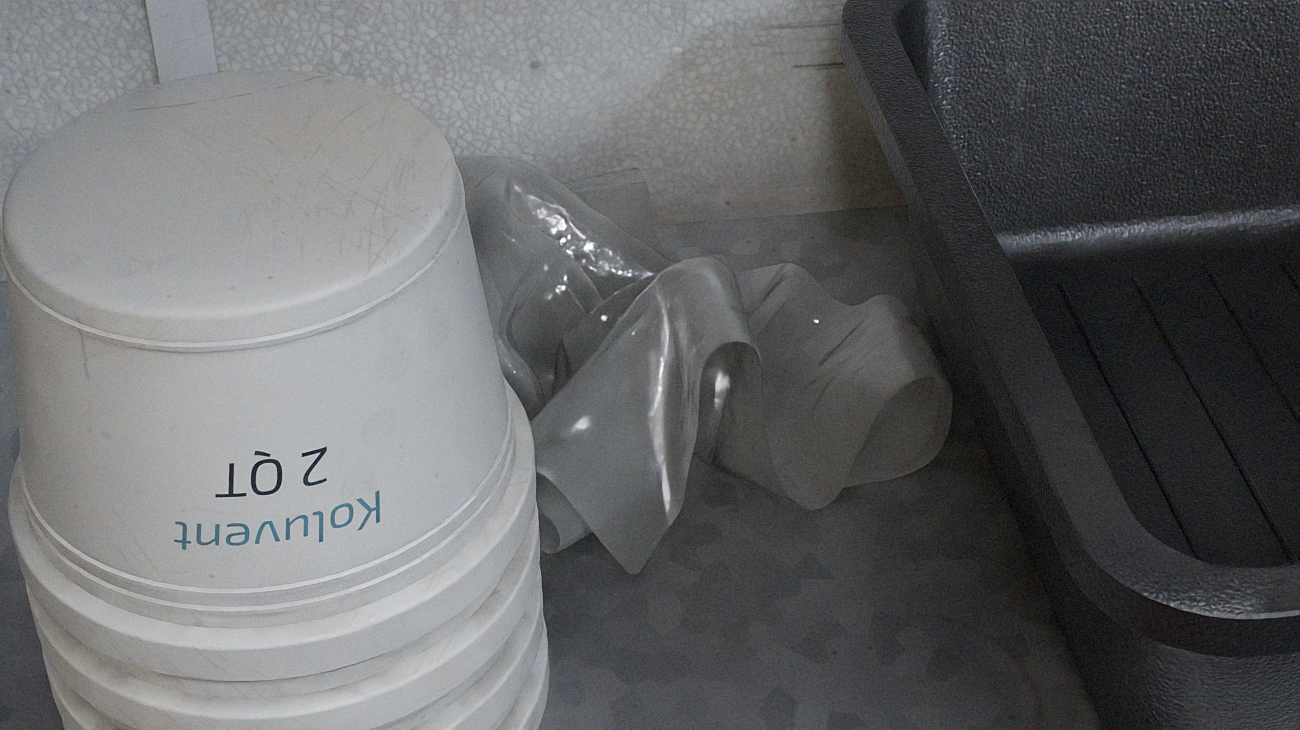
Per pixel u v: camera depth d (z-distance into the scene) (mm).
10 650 780
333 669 648
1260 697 662
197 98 673
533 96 971
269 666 642
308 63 947
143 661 647
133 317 588
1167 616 610
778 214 1028
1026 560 811
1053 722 746
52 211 624
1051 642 777
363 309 601
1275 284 943
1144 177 955
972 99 924
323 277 596
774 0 958
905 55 852
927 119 813
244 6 926
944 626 784
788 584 802
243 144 651
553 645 779
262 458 610
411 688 668
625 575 807
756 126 997
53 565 662
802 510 835
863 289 949
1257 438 861
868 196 1029
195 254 606
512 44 954
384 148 649
